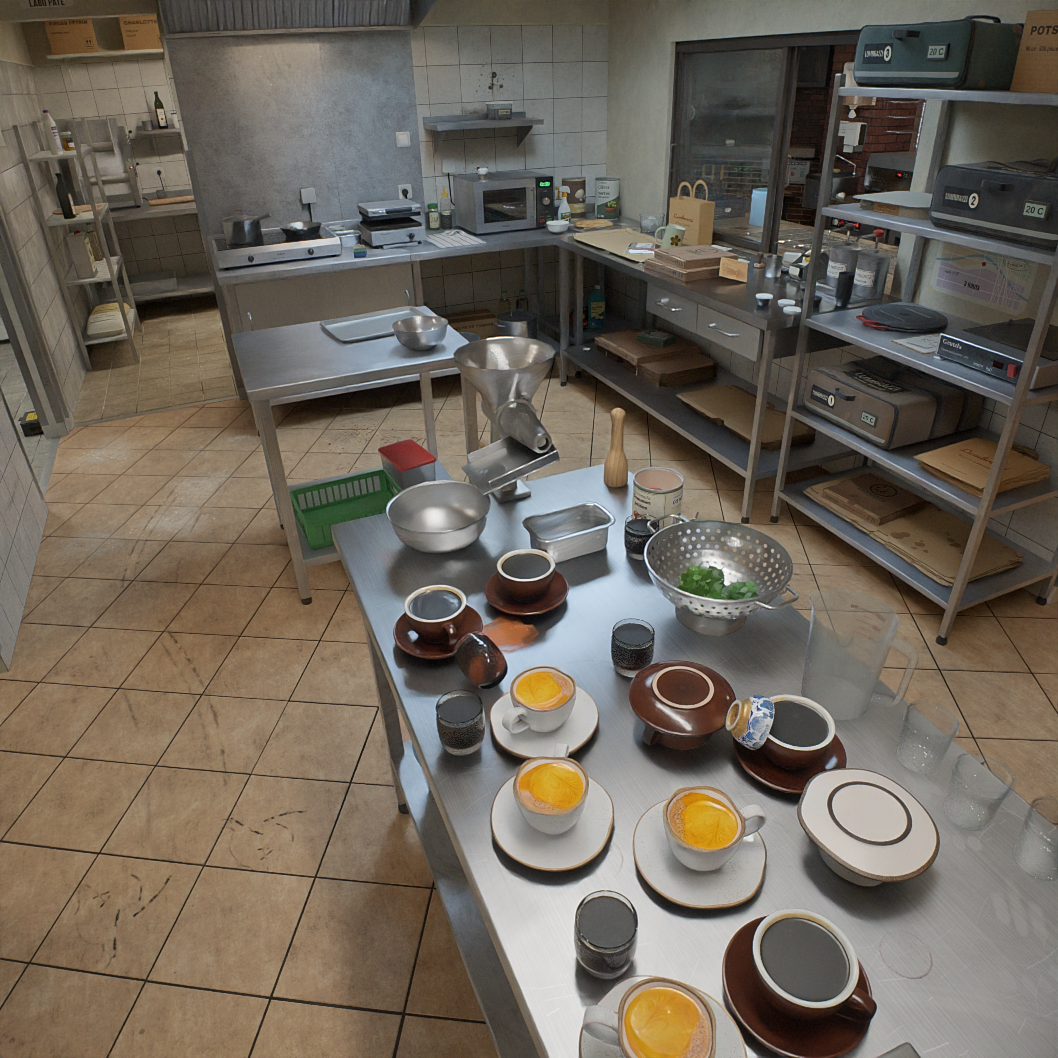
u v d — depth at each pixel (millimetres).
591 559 1479
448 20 4188
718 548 1370
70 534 3381
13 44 5146
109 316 5447
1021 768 2104
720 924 838
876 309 2821
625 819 964
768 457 3305
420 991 1640
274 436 2518
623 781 1017
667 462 3821
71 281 5108
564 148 4791
